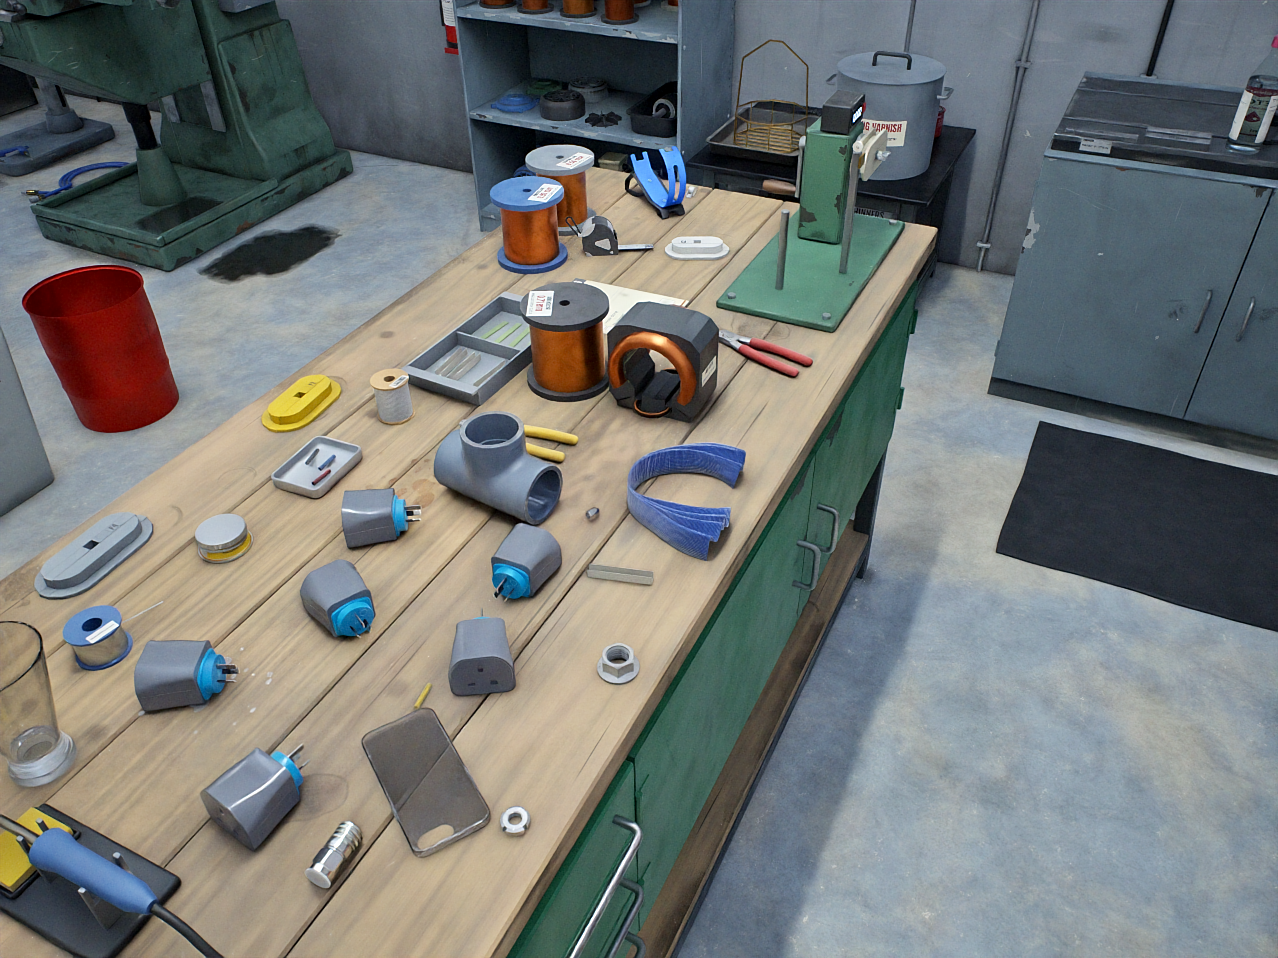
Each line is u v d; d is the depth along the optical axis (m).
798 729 2.034
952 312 3.343
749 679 1.477
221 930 0.839
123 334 2.738
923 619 2.264
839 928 1.713
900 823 1.866
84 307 2.918
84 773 0.962
